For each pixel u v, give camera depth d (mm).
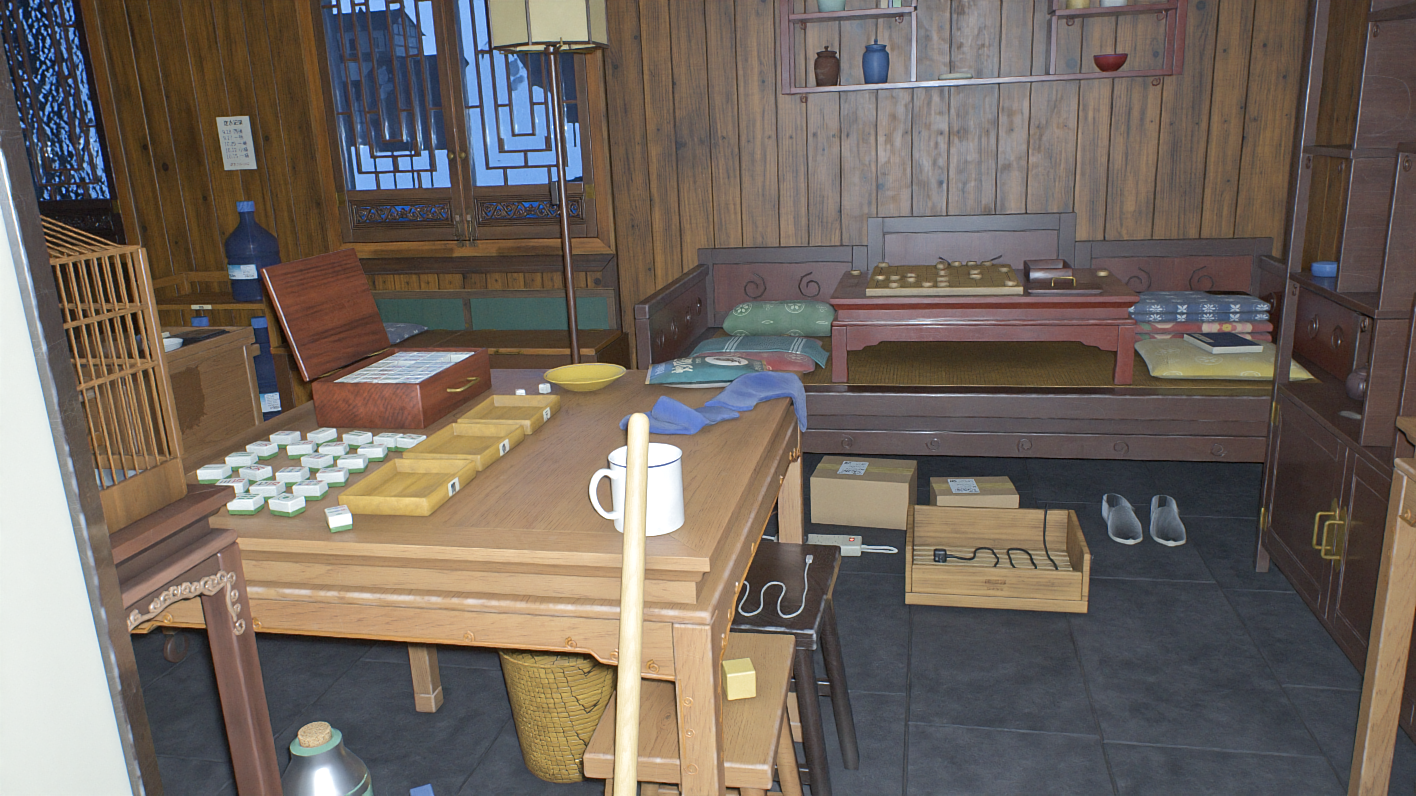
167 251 4411
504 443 1479
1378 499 2006
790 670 1491
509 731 2151
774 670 1469
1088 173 3593
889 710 2166
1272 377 2809
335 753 1467
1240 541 2923
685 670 1143
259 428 1678
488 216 4068
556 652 2116
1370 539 2040
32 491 746
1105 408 2787
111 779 830
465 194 4048
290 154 4177
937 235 3676
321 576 1231
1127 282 3586
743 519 1378
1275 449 2591
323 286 1745
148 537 1025
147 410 1069
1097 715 2116
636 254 3999
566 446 1510
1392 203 1961
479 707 2247
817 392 2939
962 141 3647
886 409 2909
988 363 3173
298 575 1237
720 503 1254
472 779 1996
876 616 2578
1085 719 2103
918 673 2305
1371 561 2034
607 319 4005
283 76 4093
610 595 1158
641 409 1691
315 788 1443
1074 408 2803
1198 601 2581
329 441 1571
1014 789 1895
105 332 1089
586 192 3947
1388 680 1678
